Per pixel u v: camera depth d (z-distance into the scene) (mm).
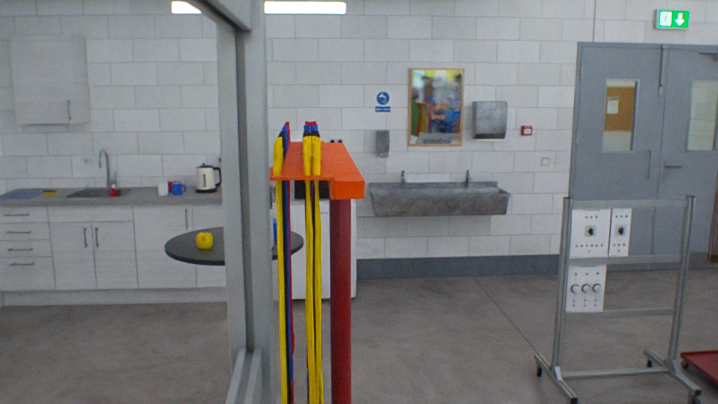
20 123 4937
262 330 570
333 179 801
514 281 5709
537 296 5304
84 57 5147
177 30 5216
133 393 3620
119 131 5338
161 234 4958
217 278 5067
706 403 3479
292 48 5324
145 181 5440
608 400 3539
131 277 5006
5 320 4708
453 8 5369
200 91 5330
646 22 5529
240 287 560
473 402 3538
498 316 4853
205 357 4116
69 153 5338
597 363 4018
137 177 5428
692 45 5597
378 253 5744
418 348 4270
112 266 4976
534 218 5803
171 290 5121
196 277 5052
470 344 4333
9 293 5014
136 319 4768
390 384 3757
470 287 5546
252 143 536
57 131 5294
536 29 5462
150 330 4558
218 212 4962
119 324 4665
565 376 3564
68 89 4919
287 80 5373
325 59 5365
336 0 5276
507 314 4894
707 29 5587
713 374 3666
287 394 982
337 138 5459
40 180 5362
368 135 5524
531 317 4828
